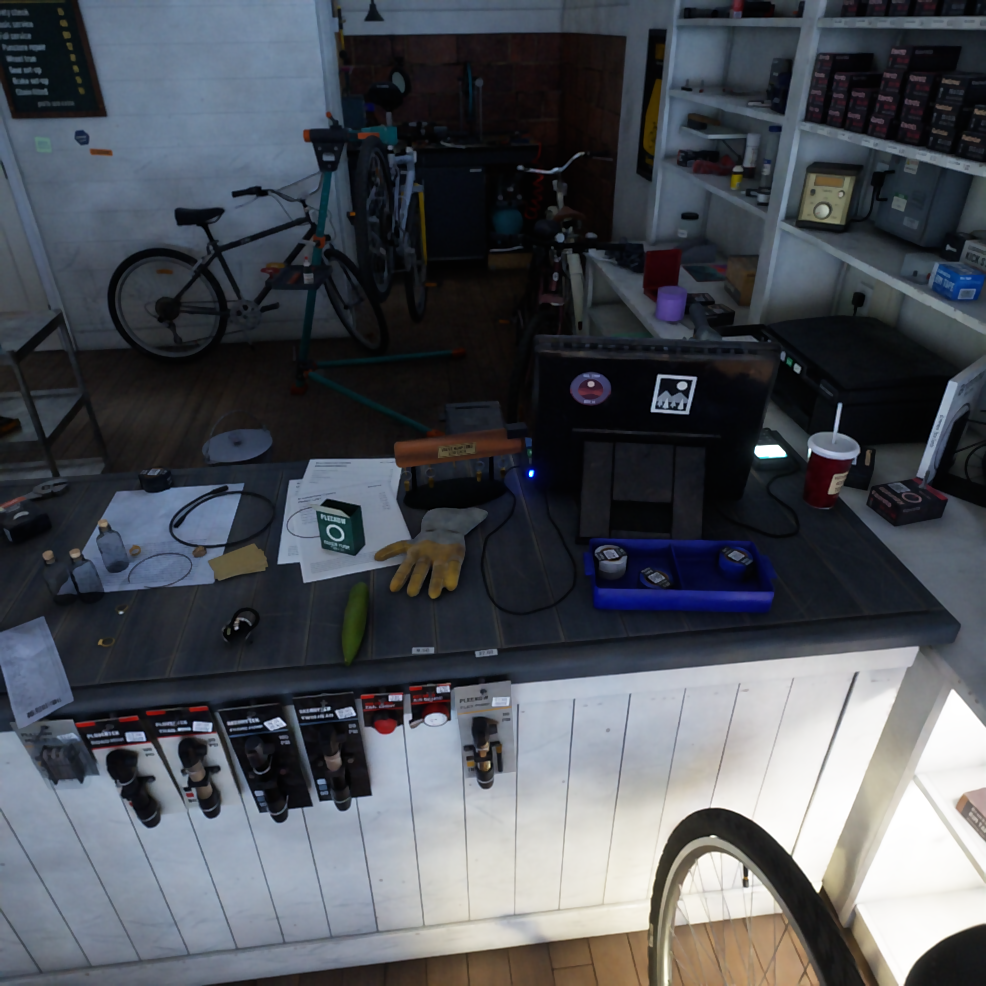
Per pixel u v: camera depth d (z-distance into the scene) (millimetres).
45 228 4262
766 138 2874
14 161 4050
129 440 3635
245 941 1523
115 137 4061
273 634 1205
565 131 5927
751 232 3051
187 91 3987
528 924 1588
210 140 4121
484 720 1158
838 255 1990
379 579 1320
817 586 1291
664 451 1399
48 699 1092
